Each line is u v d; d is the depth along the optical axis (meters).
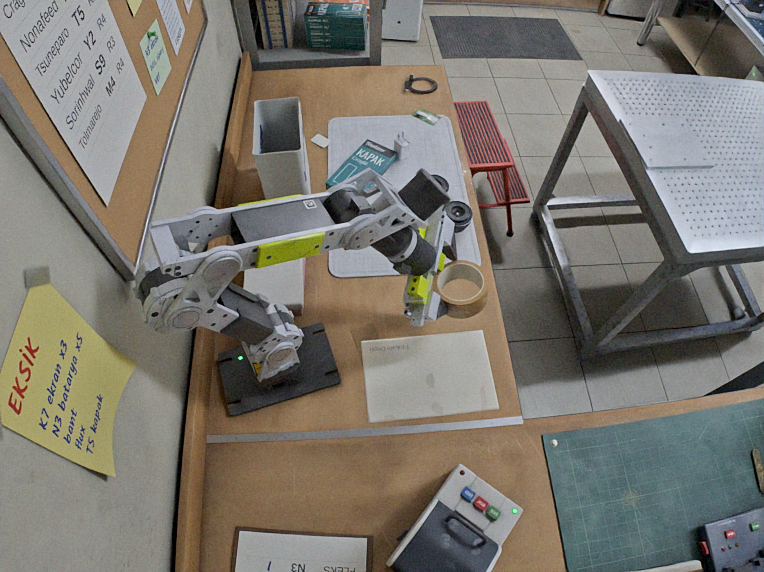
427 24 2.987
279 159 0.893
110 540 0.496
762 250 1.164
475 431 0.828
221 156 1.096
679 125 1.352
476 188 2.243
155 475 0.644
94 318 0.518
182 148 0.833
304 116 1.237
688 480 0.775
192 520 0.697
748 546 0.682
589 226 2.145
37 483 0.383
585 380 1.764
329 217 0.581
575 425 0.834
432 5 3.125
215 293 0.534
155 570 0.598
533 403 1.715
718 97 1.471
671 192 1.219
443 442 0.817
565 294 1.956
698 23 2.817
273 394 0.844
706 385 1.751
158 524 0.632
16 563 0.334
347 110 1.252
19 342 0.380
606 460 0.798
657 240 1.248
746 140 1.360
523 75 2.726
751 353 1.823
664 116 1.389
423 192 0.643
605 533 0.733
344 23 1.309
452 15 3.061
